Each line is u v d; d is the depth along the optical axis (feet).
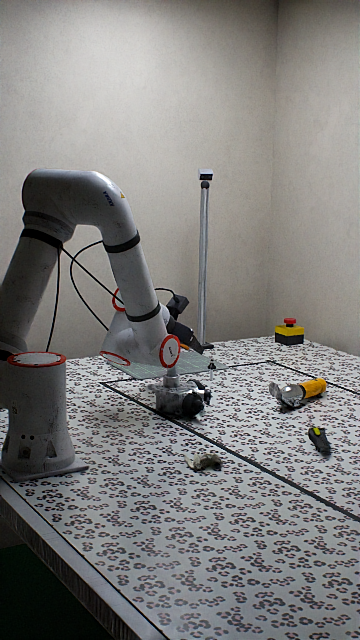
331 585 4.521
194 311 10.215
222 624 4.144
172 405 7.120
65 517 5.251
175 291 10.037
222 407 7.403
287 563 4.744
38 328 9.284
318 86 9.562
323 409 7.403
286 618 4.205
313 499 5.580
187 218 9.939
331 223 9.580
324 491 5.708
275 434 6.768
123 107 9.301
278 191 10.322
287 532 5.113
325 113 9.505
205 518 5.276
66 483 5.755
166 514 5.321
